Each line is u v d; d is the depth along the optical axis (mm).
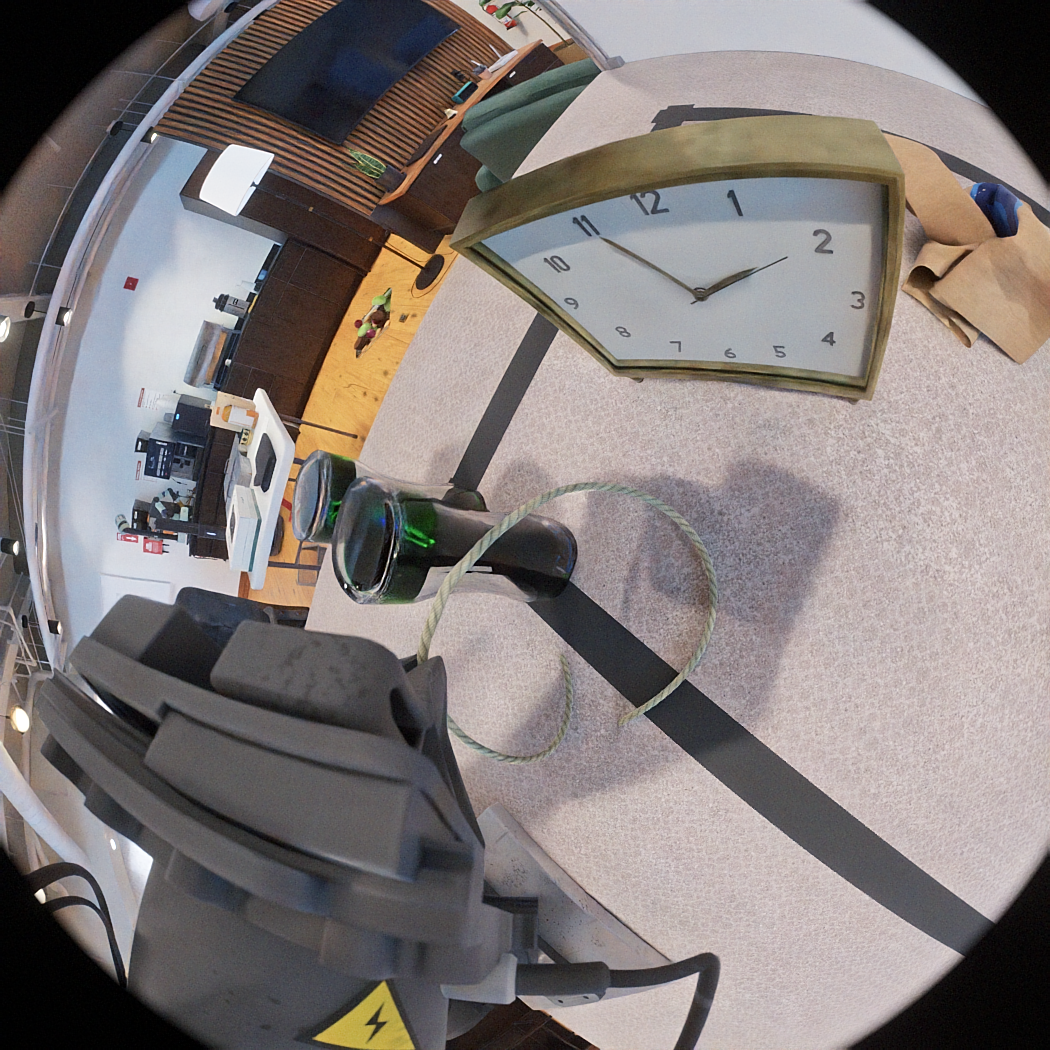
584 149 295
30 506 1220
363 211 1766
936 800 78
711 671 183
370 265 3011
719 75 186
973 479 100
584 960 161
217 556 3167
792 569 165
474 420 327
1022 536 75
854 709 129
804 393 167
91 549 2372
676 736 187
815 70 110
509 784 252
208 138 831
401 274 2497
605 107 285
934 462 117
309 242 2463
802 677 151
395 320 2367
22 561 1552
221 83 587
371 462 435
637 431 231
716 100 193
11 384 974
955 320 96
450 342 370
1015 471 80
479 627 291
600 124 286
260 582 1264
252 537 1230
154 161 1149
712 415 201
